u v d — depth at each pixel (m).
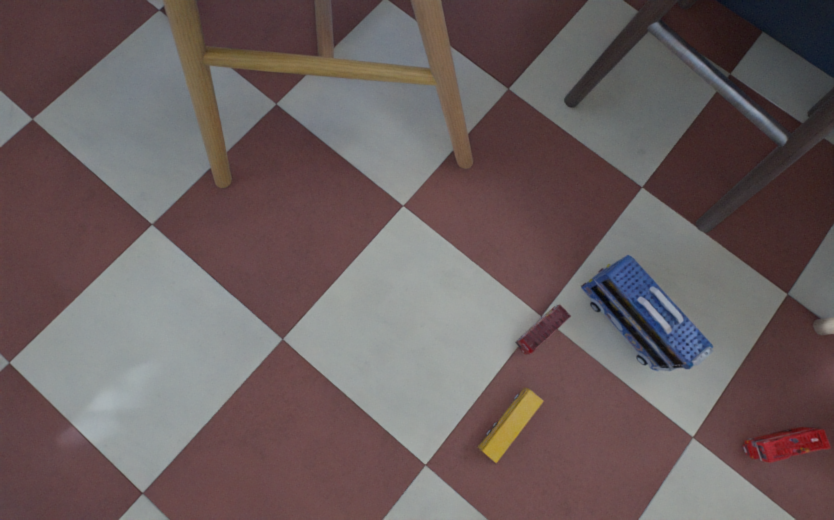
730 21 0.942
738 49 0.928
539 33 0.925
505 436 0.715
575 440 0.758
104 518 0.716
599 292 0.768
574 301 0.809
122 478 0.729
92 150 0.848
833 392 0.785
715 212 0.792
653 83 0.907
